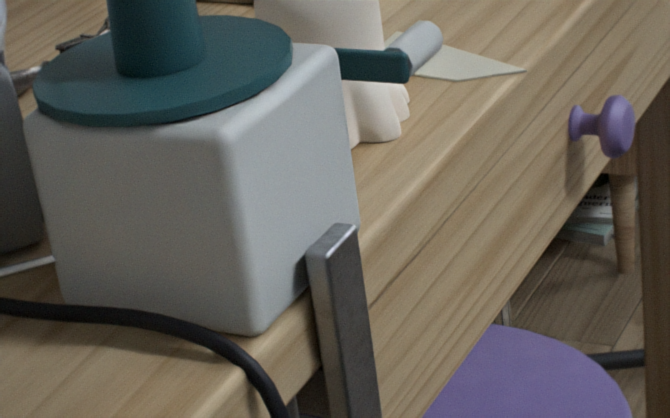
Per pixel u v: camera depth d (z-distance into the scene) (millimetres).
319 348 526
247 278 489
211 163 472
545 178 793
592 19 763
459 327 707
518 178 757
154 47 498
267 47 513
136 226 499
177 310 508
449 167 617
